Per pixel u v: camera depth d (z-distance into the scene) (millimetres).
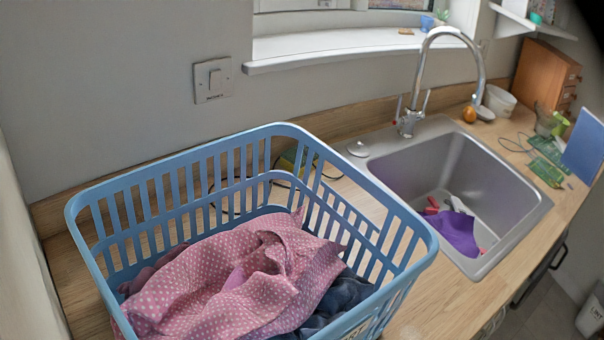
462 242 1010
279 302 522
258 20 873
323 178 898
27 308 246
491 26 1047
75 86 653
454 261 709
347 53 836
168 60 701
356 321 425
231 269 611
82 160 757
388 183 1049
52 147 708
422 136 1032
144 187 621
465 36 702
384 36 962
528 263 696
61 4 544
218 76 750
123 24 616
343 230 659
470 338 598
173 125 802
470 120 1093
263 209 790
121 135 762
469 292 660
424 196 1194
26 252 387
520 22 867
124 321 421
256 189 749
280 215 704
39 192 754
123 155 794
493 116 1130
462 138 1074
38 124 665
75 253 773
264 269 604
